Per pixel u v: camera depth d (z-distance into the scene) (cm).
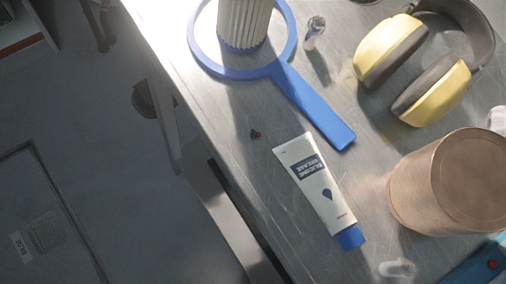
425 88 44.9
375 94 52.6
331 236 47.1
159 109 82.0
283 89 50.8
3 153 133.2
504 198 37.8
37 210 129.6
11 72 140.7
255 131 48.6
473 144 38.8
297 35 53.7
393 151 50.8
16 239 126.5
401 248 47.6
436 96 44.9
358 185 49.1
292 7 54.8
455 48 55.8
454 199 37.4
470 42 56.0
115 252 128.8
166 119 88.4
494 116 50.4
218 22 49.9
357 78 53.0
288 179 48.4
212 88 50.4
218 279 130.0
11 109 137.3
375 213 48.4
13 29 134.7
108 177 134.8
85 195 132.5
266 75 51.0
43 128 136.8
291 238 46.5
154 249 130.3
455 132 38.9
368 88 52.7
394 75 53.7
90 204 131.9
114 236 130.1
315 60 53.0
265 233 47.0
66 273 125.6
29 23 135.9
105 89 142.8
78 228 129.6
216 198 119.1
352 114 51.5
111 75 144.4
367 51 46.7
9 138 134.7
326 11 55.2
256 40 50.8
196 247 131.9
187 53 51.3
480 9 57.9
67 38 146.3
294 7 54.8
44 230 130.1
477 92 54.3
